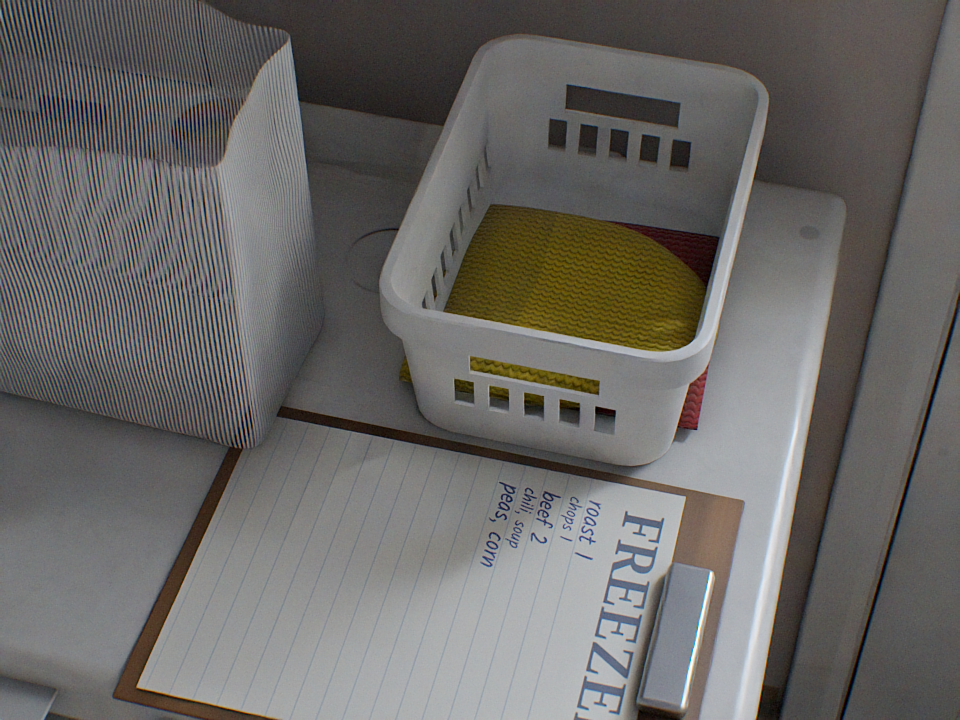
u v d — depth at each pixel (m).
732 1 1.275
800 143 1.351
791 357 1.170
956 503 1.594
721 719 0.983
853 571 1.679
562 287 1.183
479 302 1.172
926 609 1.713
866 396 1.504
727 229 1.079
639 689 0.982
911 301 1.417
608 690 0.991
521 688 0.991
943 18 1.227
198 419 1.102
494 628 1.019
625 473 1.103
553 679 0.995
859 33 1.267
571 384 1.127
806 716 1.870
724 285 1.047
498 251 1.204
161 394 1.092
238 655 1.006
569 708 0.983
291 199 1.078
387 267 1.056
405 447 1.111
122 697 0.988
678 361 1.007
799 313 1.198
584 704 0.984
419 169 1.298
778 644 1.816
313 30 1.395
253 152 0.999
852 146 1.340
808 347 1.178
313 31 1.396
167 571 1.051
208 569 1.046
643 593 1.036
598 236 1.215
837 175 1.363
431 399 1.102
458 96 1.166
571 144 1.254
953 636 1.732
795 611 1.769
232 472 1.097
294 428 1.121
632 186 1.264
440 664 1.002
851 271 1.430
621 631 1.017
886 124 1.318
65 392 1.119
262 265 1.057
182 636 1.014
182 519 1.078
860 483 1.586
